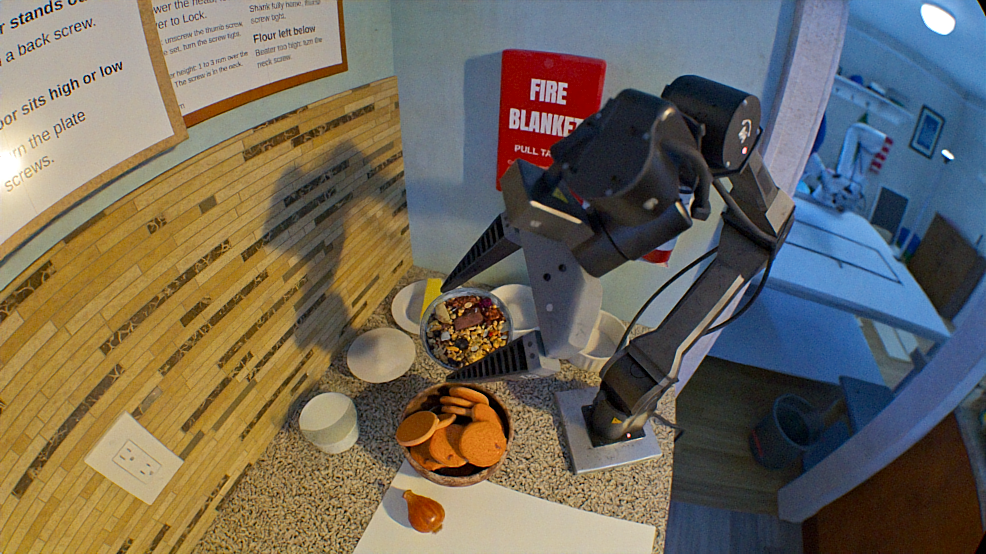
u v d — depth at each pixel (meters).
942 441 0.458
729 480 1.231
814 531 0.893
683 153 0.177
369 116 0.575
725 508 1.135
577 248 0.257
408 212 0.802
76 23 0.123
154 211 0.274
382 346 0.614
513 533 0.428
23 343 0.151
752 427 1.422
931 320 0.912
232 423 0.427
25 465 0.136
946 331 0.845
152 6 0.191
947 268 1.868
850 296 1.053
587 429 0.544
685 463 1.324
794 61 0.344
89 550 0.184
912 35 1.365
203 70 0.273
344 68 0.473
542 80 0.499
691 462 1.324
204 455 0.376
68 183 0.159
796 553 0.899
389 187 0.703
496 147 0.636
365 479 0.483
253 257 0.423
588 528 0.430
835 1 0.266
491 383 0.632
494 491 0.478
